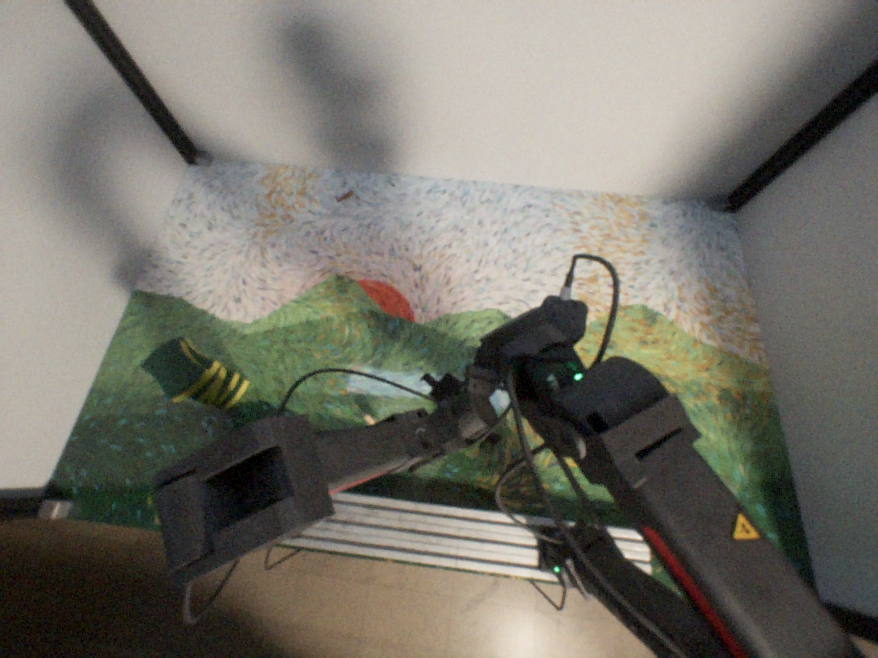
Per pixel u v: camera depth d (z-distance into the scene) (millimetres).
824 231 663
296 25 634
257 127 842
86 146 680
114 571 1356
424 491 668
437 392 637
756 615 200
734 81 637
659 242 852
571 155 815
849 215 625
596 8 564
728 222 870
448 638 1279
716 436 699
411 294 808
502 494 665
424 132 803
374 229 869
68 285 674
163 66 731
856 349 593
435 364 752
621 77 652
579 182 883
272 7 613
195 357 618
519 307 796
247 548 254
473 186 913
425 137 815
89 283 713
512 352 292
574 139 777
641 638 366
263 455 298
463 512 628
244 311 796
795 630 198
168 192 886
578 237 858
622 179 860
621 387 237
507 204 893
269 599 1323
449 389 640
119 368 753
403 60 668
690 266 829
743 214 852
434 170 900
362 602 1318
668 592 361
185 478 277
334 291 812
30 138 590
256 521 258
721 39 582
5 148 559
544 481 673
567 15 576
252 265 837
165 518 270
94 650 1273
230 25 647
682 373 742
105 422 715
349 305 800
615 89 672
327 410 720
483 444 696
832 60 591
